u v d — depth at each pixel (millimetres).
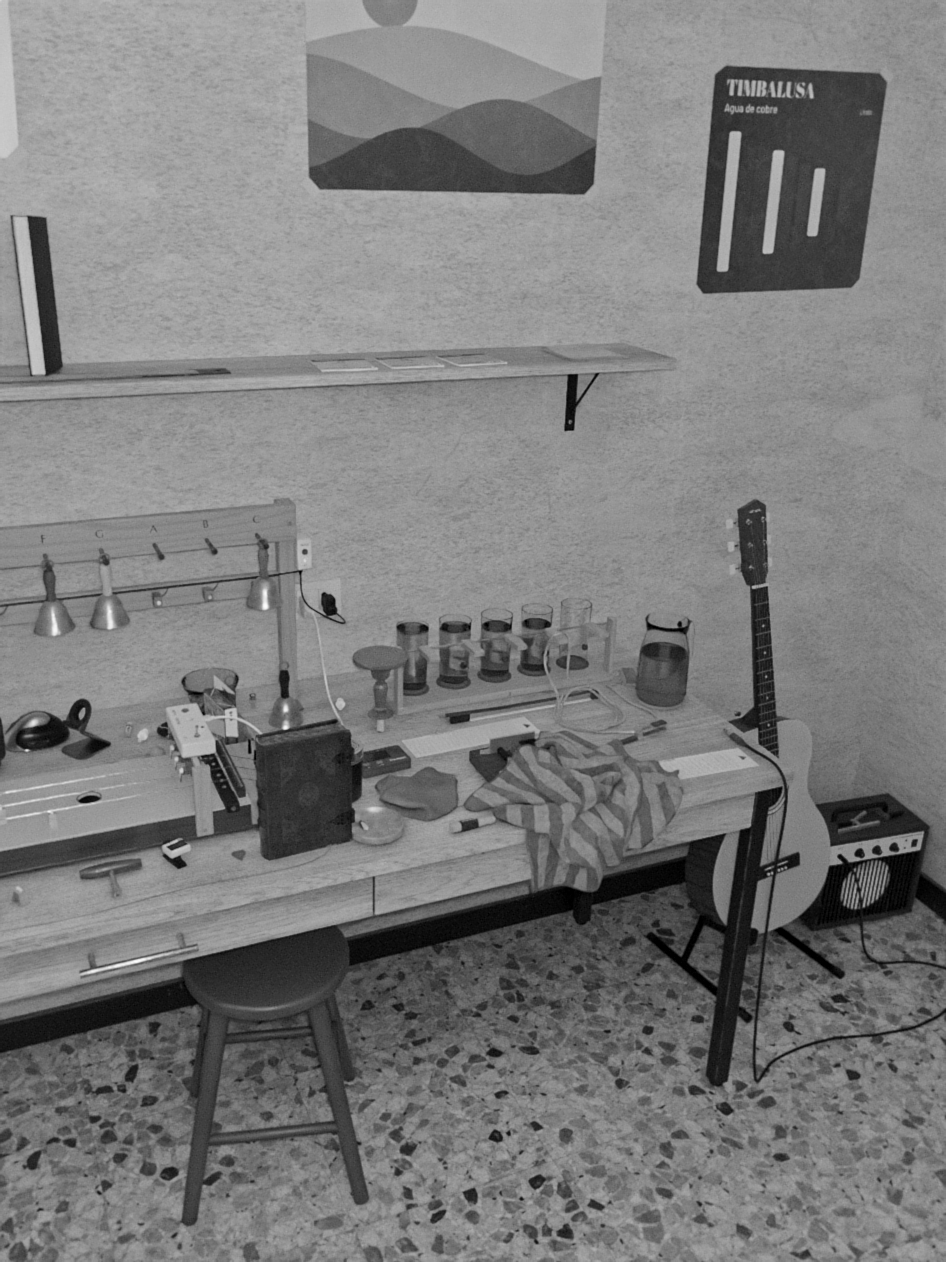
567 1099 2379
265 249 2084
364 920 2726
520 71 2153
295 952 2087
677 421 2576
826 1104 2390
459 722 2252
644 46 2233
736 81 2337
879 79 2469
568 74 2192
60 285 1968
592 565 2623
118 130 1919
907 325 2742
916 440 2882
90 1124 2278
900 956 2844
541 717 2287
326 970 2041
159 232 2002
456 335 2291
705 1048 2528
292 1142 2253
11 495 2059
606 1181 2193
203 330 2091
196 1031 2524
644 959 2800
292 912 1820
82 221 1947
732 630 2865
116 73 1888
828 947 2867
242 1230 2068
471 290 2270
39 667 2192
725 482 2691
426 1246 2051
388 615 2457
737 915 2256
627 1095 2395
